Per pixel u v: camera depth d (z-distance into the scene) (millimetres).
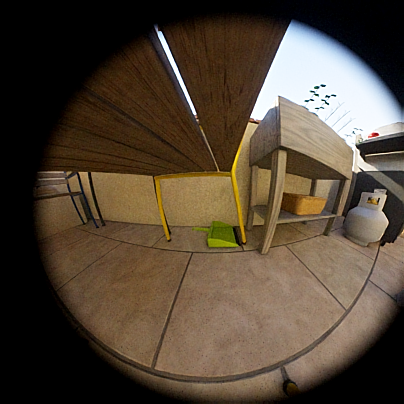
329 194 715
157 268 242
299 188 640
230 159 164
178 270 260
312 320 80
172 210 588
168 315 109
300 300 143
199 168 245
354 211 311
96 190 382
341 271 171
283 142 196
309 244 397
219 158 158
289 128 180
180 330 84
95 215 455
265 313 133
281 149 224
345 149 206
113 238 309
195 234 536
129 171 147
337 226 568
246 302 170
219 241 416
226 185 575
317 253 313
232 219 666
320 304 108
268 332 87
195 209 607
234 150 118
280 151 226
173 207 581
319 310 95
